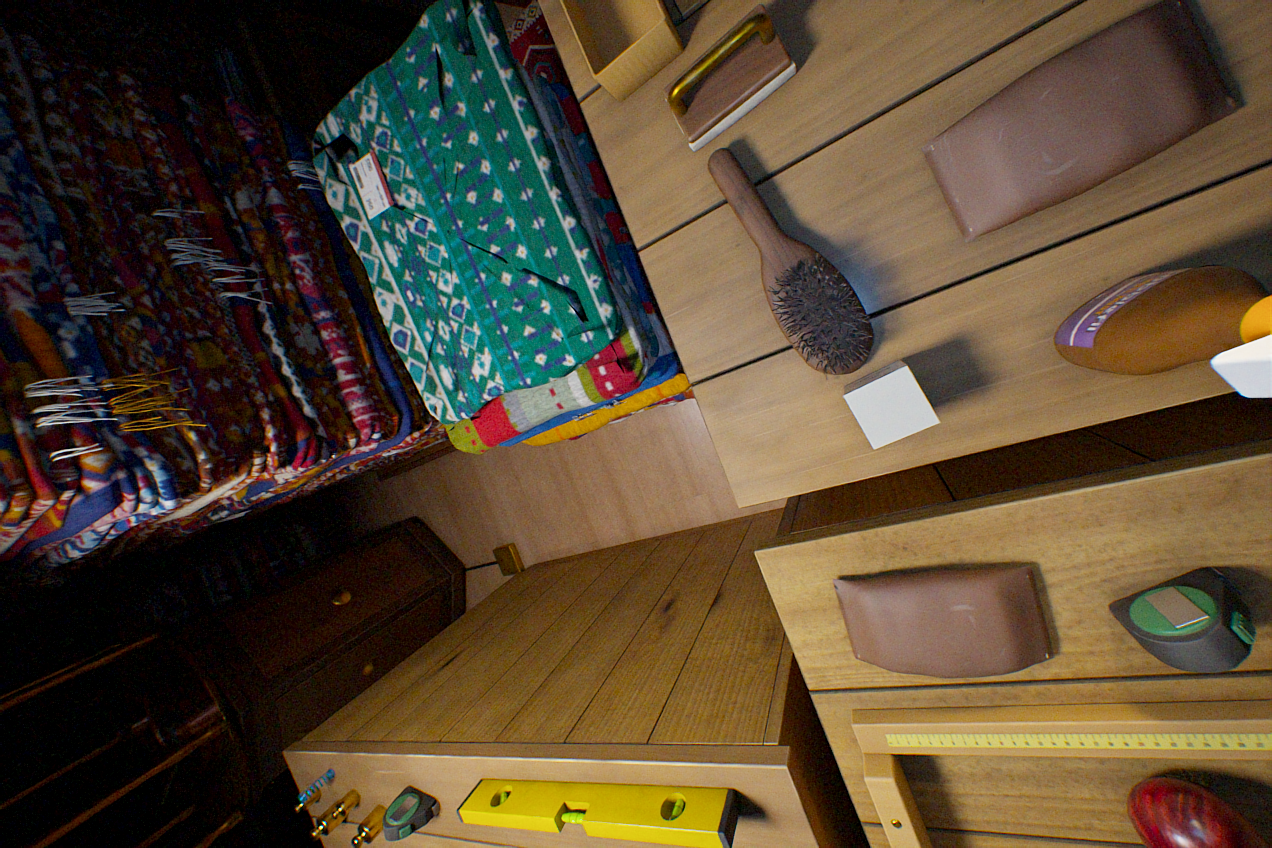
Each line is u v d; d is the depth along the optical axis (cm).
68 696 176.0
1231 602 32.8
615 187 50.9
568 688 81.0
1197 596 33.6
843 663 49.0
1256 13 30.7
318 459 73.8
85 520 54.0
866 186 41.4
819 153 42.4
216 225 69.1
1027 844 45.1
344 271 83.5
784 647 69.4
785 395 47.9
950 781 46.9
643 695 71.1
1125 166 32.3
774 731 54.9
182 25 133.3
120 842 326.9
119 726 132.9
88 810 93.3
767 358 47.9
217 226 69.1
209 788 132.6
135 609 168.0
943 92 38.0
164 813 343.9
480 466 177.4
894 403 38.4
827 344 43.4
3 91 55.0
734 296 48.0
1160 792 36.8
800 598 49.5
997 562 41.4
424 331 68.8
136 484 54.5
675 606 95.8
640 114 48.2
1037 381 39.2
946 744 44.1
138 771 432.6
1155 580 37.1
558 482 163.6
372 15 156.2
